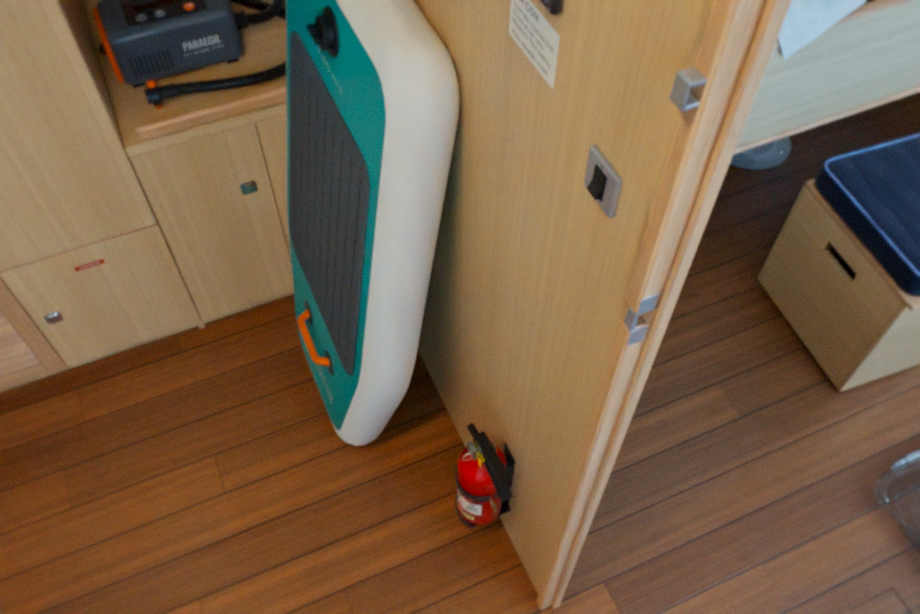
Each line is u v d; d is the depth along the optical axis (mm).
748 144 1777
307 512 1736
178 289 1844
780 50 1577
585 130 763
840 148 2390
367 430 1650
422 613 1615
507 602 1628
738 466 1801
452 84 1012
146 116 1546
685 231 685
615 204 749
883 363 1845
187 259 1784
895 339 1745
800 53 1611
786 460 1810
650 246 701
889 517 1734
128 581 1649
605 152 741
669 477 1785
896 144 1778
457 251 1332
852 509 1744
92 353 1889
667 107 623
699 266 2130
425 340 1845
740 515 1735
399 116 1012
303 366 1948
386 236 1168
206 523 1721
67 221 1572
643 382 891
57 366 1873
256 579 1653
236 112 1540
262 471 1790
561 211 880
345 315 1445
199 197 1663
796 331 1993
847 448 1827
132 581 1649
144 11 1526
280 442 1831
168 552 1684
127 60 1530
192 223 1709
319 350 1741
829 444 1833
